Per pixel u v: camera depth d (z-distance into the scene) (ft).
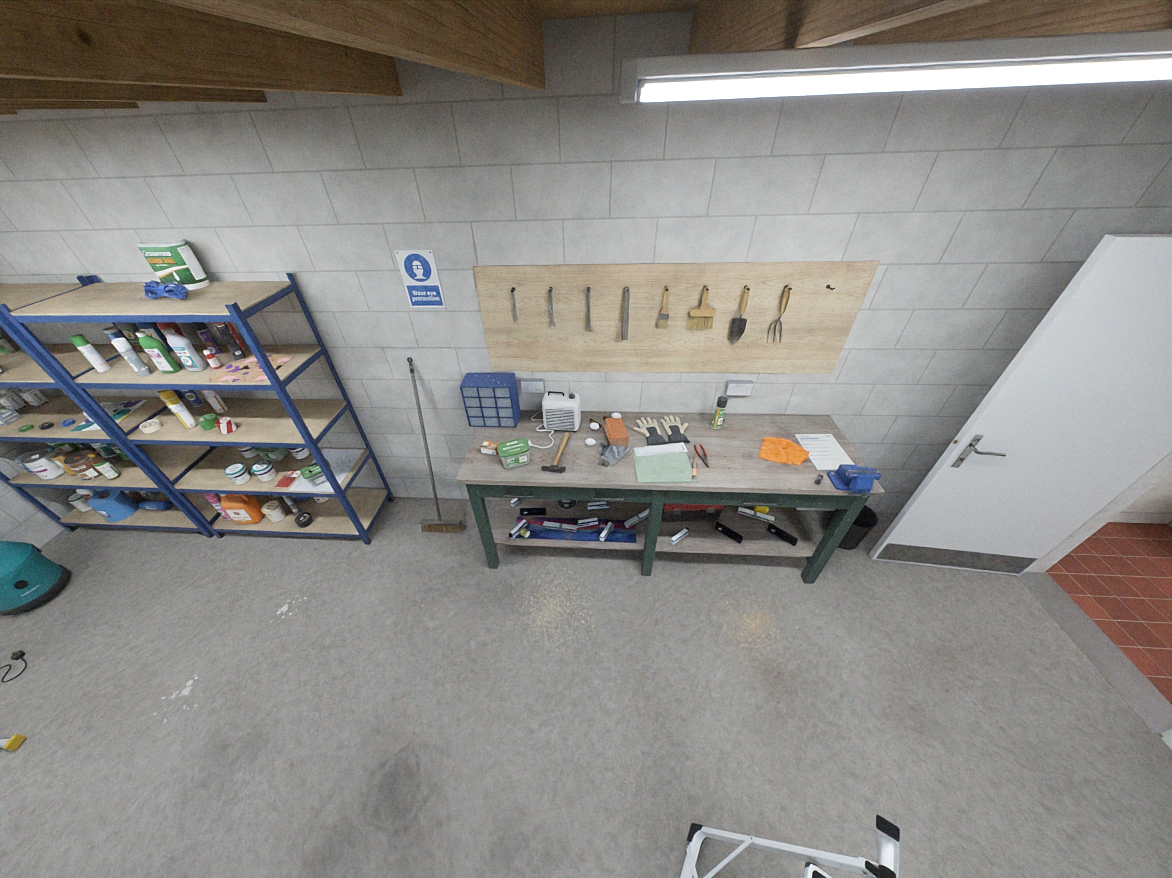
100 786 6.294
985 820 5.670
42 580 8.601
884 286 6.587
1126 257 4.846
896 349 7.247
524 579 8.826
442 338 7.770
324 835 5.778
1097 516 7.386
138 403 8.939
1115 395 5.868
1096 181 5.529
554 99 5.398
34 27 1.958
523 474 7.172
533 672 7.360
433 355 8.022
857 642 7.576
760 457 7.290
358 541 9.768
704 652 7.529
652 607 8.237
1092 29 2.466
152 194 6.514
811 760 6.249
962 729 6.488
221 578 9.100
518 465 7.358
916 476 9.091
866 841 5.550
